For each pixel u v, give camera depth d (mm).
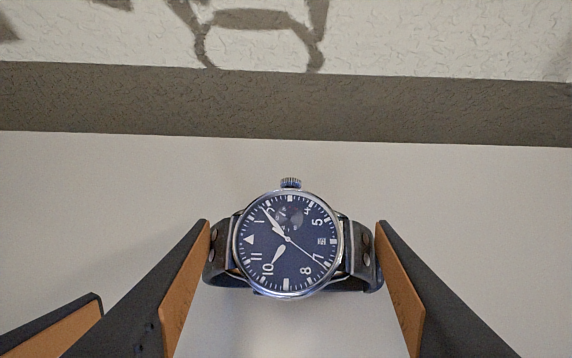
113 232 226
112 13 246
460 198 228
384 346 197
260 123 342
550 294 205
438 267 212
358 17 234
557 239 217
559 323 199
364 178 235
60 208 233
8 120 371
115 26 256
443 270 212
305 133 350
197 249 151
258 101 314
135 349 96
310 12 234
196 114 338
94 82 310
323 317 203
